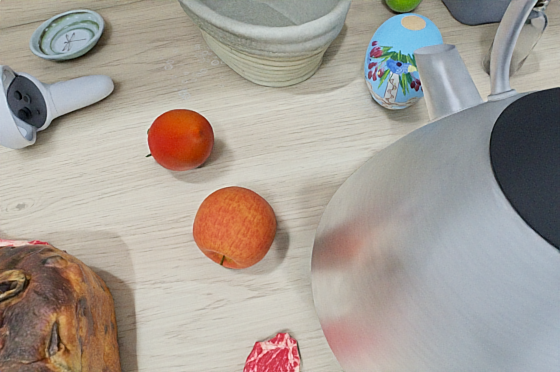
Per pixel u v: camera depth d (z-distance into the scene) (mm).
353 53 426
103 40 467
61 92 367
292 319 273
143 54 447
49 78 434
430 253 156
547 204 122
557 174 121
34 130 381
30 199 343
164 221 323
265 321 274
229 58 403
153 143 304
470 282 142
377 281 183
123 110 398
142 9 499
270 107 387
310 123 373
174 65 432
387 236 179
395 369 183
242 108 389
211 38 394
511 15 148
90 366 215
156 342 269
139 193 340
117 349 258
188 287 290
